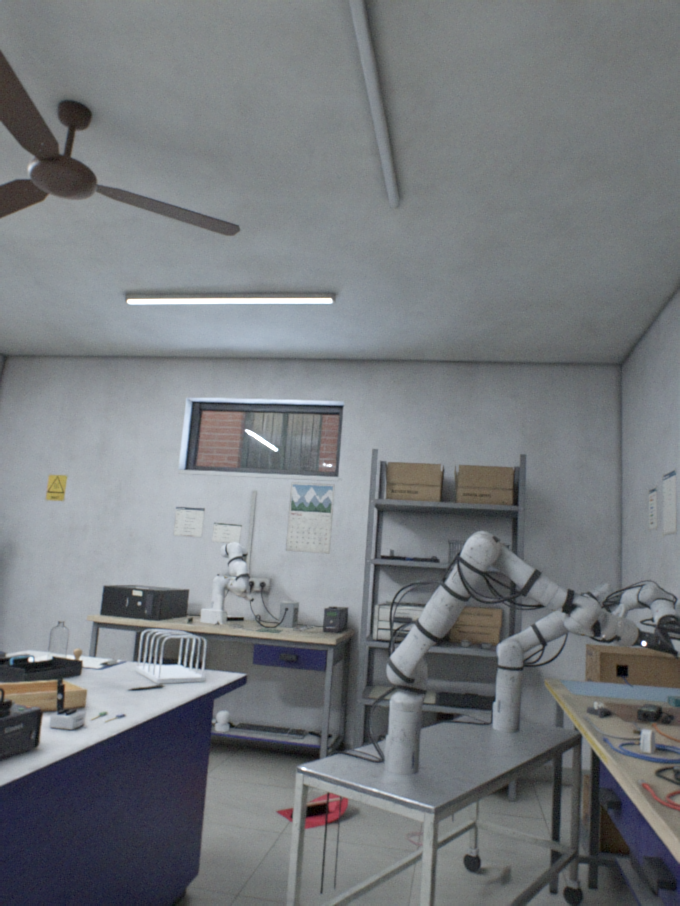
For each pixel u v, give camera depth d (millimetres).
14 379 4995
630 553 3851
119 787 1755
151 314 3977
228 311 3849
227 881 2419
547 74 1852
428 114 2061
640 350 3803
